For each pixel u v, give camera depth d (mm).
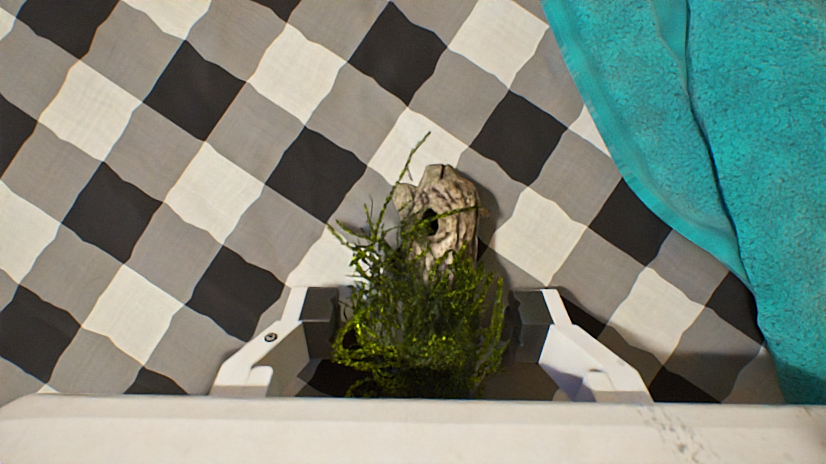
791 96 121
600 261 151
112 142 146
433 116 148
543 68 149
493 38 148
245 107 147
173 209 147
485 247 149
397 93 148
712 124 130
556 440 83
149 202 147
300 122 146
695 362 153
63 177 146
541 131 149
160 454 81
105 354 147
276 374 118
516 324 128
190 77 146
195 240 146
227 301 148
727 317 153
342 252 148
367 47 146
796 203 125
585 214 150
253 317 148
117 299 148
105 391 148
